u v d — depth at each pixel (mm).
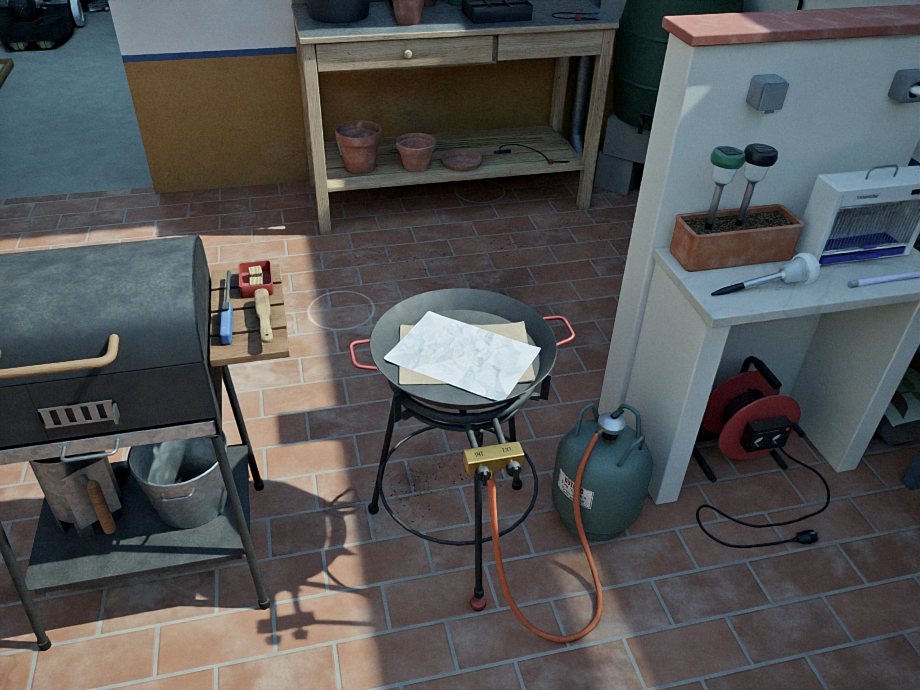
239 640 1873
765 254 1942
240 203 3609
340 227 3452
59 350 1396
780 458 2361
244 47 3356
